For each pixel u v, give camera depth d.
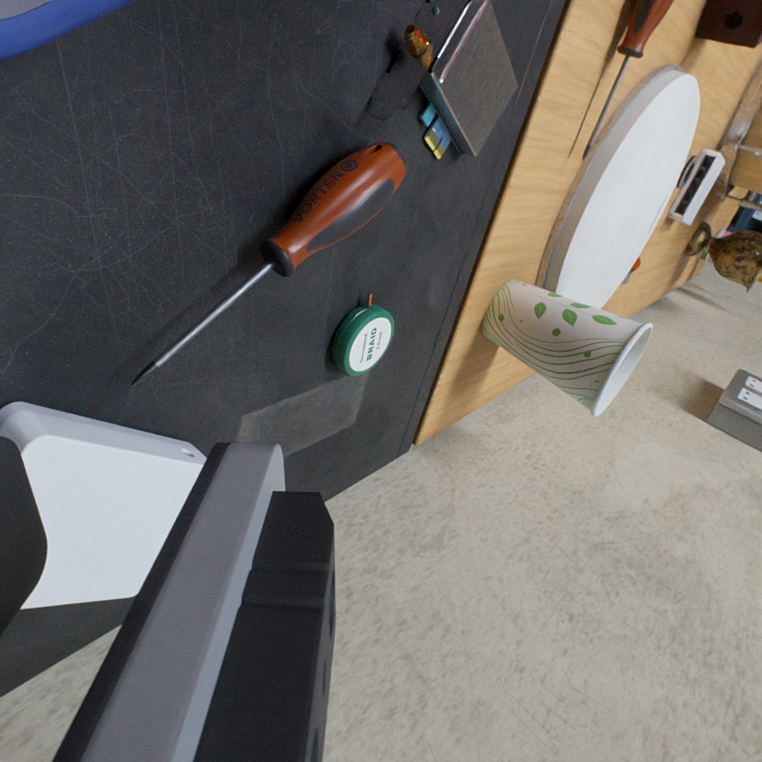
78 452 0.182
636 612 0.406
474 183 0.330
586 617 0.391
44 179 0.154
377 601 0.362
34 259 0.163
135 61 0.156
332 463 0.376
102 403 0.208
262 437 0.298
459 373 0.468
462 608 0.373
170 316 0.211
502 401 0.624
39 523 0.069
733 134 0.758
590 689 0.343
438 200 0.310
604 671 0.357
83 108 0.152
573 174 0.436
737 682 0.374
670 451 0.618
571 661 0.357
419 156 0.277
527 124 0.346
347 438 0.374
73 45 0.143
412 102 0.252
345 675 0.315
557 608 0.392
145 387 0.220
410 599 0.369
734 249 0.942
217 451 0.058
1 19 0.103
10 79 0.137
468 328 0.434
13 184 0.149
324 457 0.363
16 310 0.166
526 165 0.368
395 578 0.381
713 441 0.663
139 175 0.174
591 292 0.571
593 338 0.392
